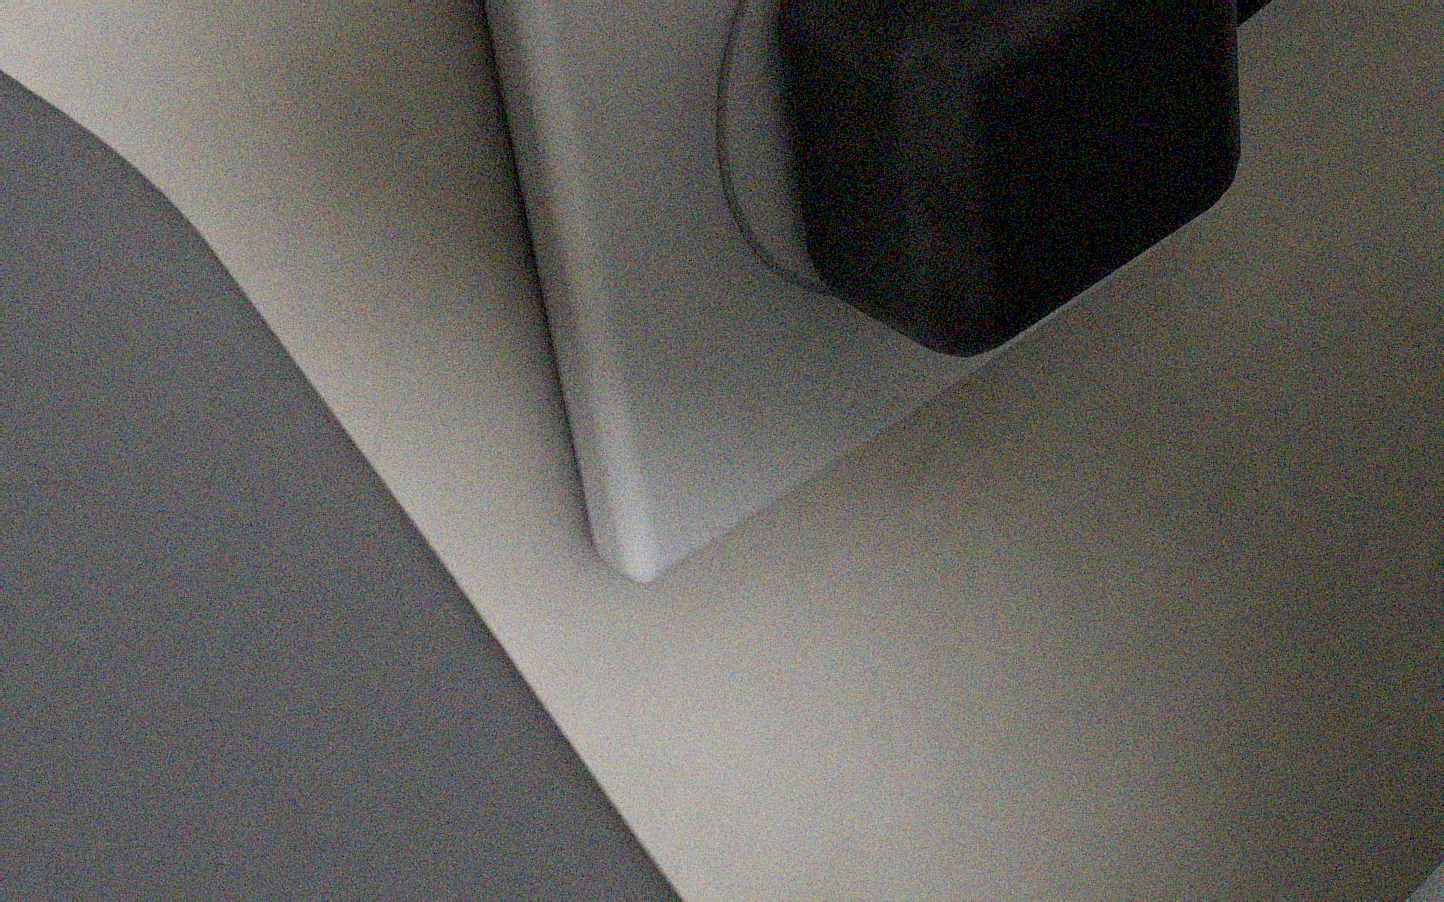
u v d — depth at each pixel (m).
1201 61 0.289
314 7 0.264
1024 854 0.389
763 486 0.313
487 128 0.282
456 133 0.280
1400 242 0.386
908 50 0.271
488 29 0.277
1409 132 0.378
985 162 0.276
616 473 0.300
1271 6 0.349
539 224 0.285
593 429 0.298
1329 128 0.366
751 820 0.350
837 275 0.294
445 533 0.300
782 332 0.305
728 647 0.335
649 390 0.297
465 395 0.294
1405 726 0.439
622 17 0.274
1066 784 0.389
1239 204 0.361
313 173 0.271
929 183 0.276
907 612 0.353
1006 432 0.351
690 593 0.327
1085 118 0.282
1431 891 0.119
